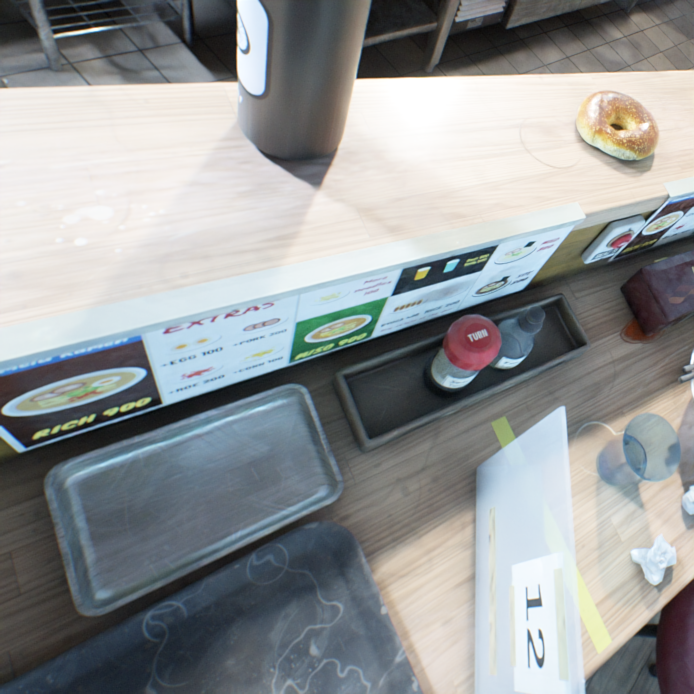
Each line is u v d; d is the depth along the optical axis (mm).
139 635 417
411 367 613
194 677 423
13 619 395
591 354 746
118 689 401
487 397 642
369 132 507
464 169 541
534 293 747
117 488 453
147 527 451
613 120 671
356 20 369
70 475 440
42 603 405
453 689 501
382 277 469
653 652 1454
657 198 669
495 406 646
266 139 429
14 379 335
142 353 382
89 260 356
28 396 358
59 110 388
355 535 519
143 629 418
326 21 353
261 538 484
